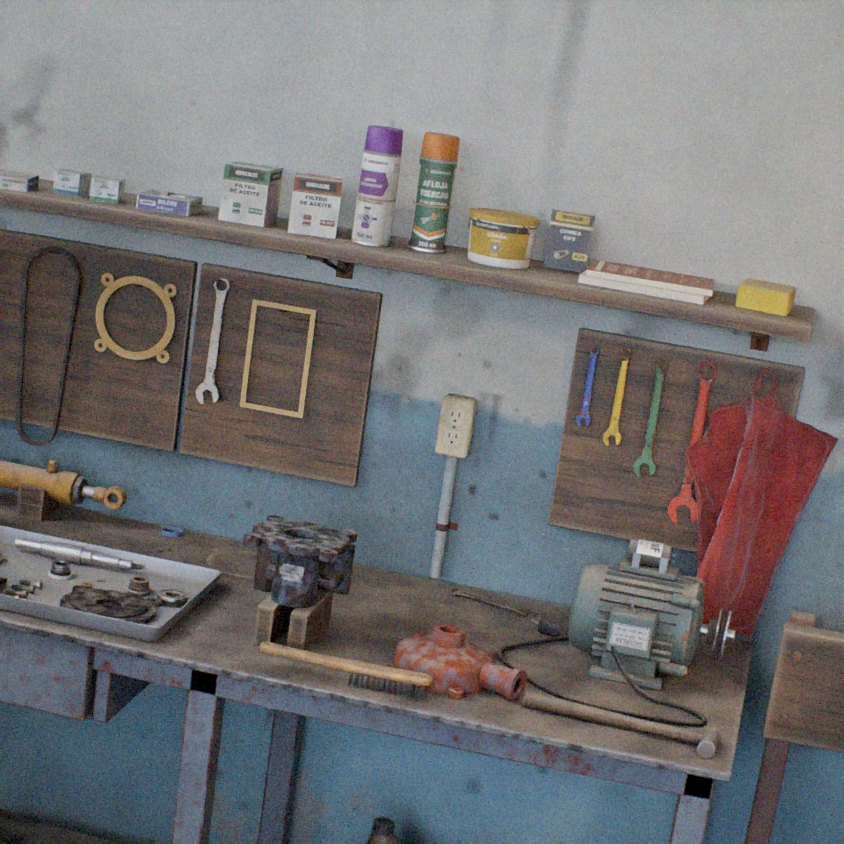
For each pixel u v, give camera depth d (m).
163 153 3.525
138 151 3.535
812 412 3.350
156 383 3.586
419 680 2.910
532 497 3.490
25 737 3.810
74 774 3.801
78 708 3.019
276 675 2.937
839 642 3.064
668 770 2.836
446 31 3.370
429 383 3.494
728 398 3.357
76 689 3.014
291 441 3.548
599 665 3.186
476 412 3.484
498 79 3.366
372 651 3.103
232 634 3.089
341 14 3.406
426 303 3.468
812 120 3.259
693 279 3.248
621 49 3.309
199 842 3.030
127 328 3.579
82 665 3.003
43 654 3.015
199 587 3.288
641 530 3.434
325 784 3.684
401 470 3.535
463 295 3.450
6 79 3.567
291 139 3.467
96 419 3.626
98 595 3.132
